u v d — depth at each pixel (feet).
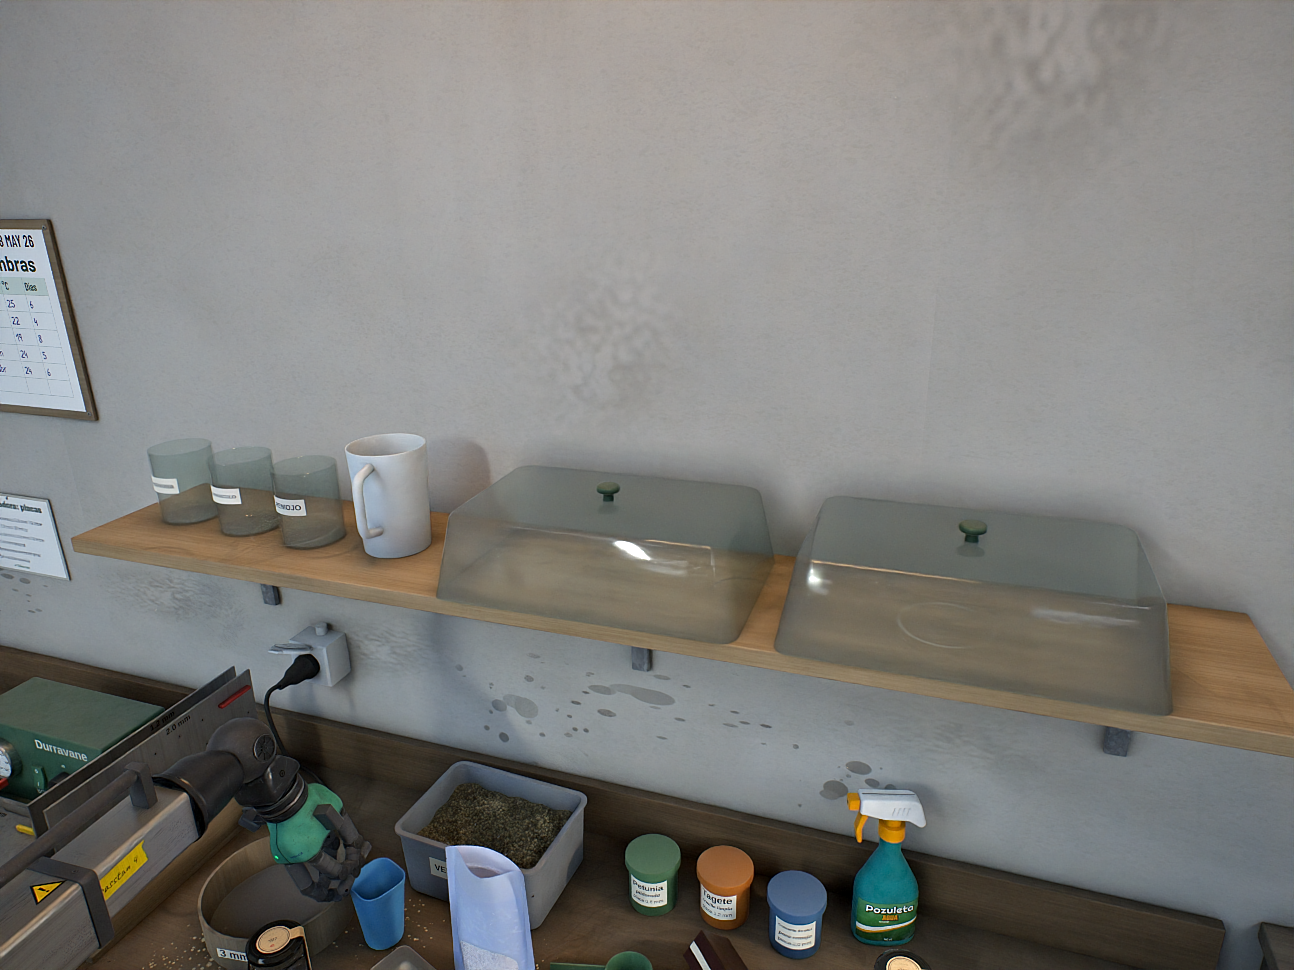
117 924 3.849
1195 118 2.694
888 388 3.279
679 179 3.289
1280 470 2.928
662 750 4.204
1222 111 2.666
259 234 4.019
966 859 3.830
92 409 4.735
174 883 4.134
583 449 3.810
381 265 3.852
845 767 3.886
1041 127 2.840
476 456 4.013
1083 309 2.971
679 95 3.190
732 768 4.098
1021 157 2.886
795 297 3.286
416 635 4.503
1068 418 3.100
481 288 3.722
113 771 3.822
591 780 4.378
